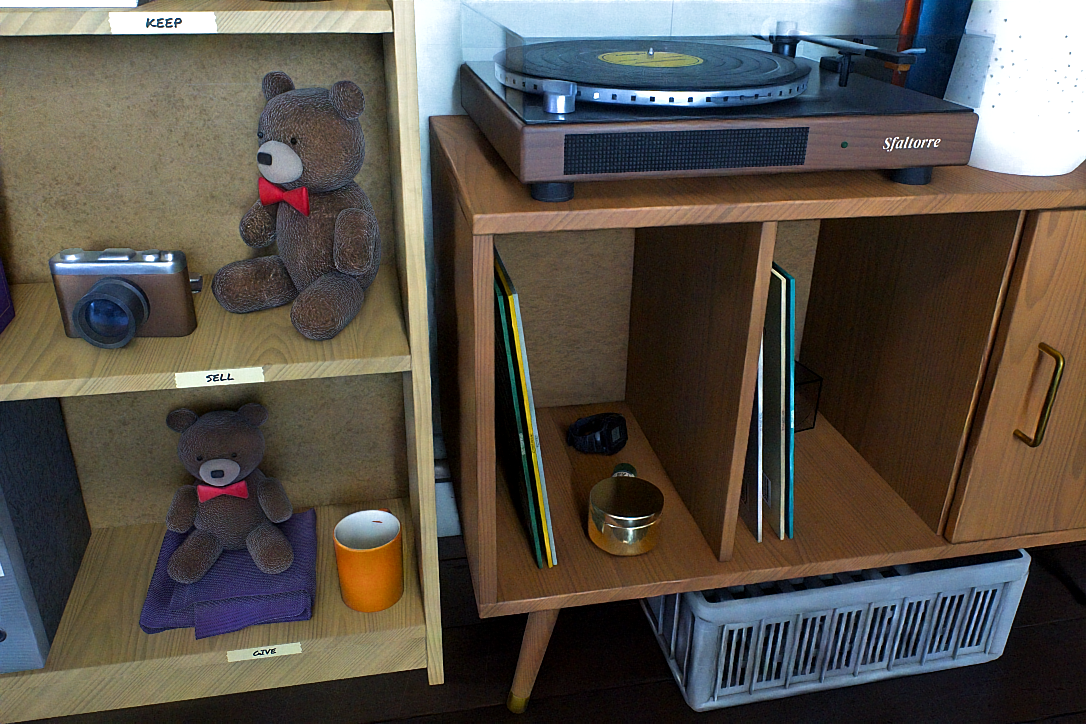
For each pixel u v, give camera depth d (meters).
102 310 0.866
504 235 1.138
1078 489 1.001
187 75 0.985
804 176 0.842
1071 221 0.840
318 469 1.235
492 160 0.873
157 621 1.033
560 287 1.186
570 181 0.727
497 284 0.828
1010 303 0.877
